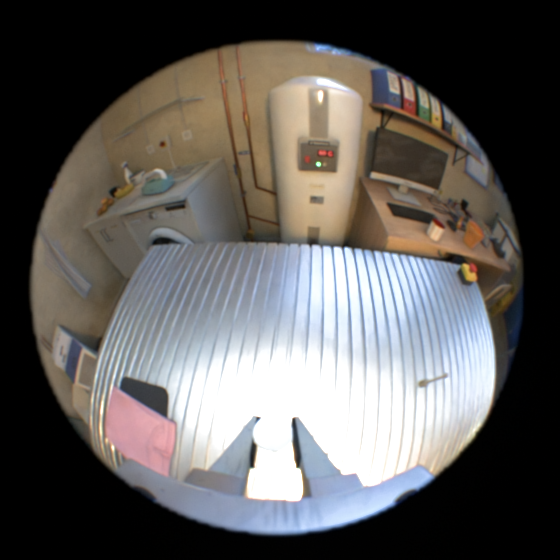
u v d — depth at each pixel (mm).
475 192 791
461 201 899
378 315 471
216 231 1226
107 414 297
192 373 414
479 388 259
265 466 277
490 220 883
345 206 963
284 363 423
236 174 1169
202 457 285
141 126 806
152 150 1029
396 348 410
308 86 422
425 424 274
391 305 484
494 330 962
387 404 333
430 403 303
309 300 531
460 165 697
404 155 727
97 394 343
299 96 471
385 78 321
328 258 602
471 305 437
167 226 1033
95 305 1229
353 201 1324
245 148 1081
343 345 435
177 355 443
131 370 415
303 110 525
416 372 363
